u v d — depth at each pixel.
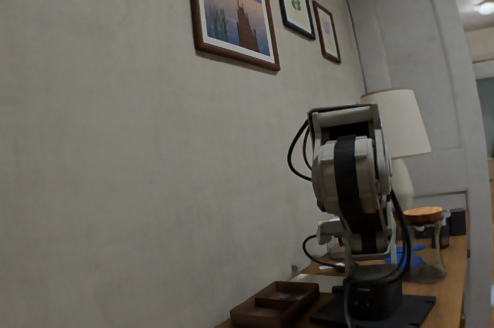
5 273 0.332
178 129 0.590
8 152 0.356
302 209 0.912
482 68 5.966
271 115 0.839
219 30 0.700
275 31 0.911
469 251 0.901
